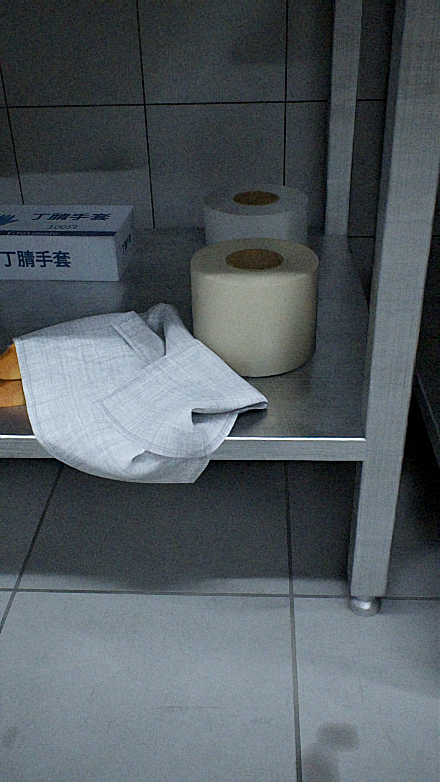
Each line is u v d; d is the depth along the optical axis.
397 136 0.506
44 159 1.096
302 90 1.027
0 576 0.819
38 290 0.932
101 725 0.660
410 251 0.548
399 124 0.502
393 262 0.553
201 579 0.806
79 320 0.756
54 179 1.111
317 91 1.027
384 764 0.622
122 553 0.844
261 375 0.732
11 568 0.829
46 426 0.661
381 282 0.563
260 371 0.729
